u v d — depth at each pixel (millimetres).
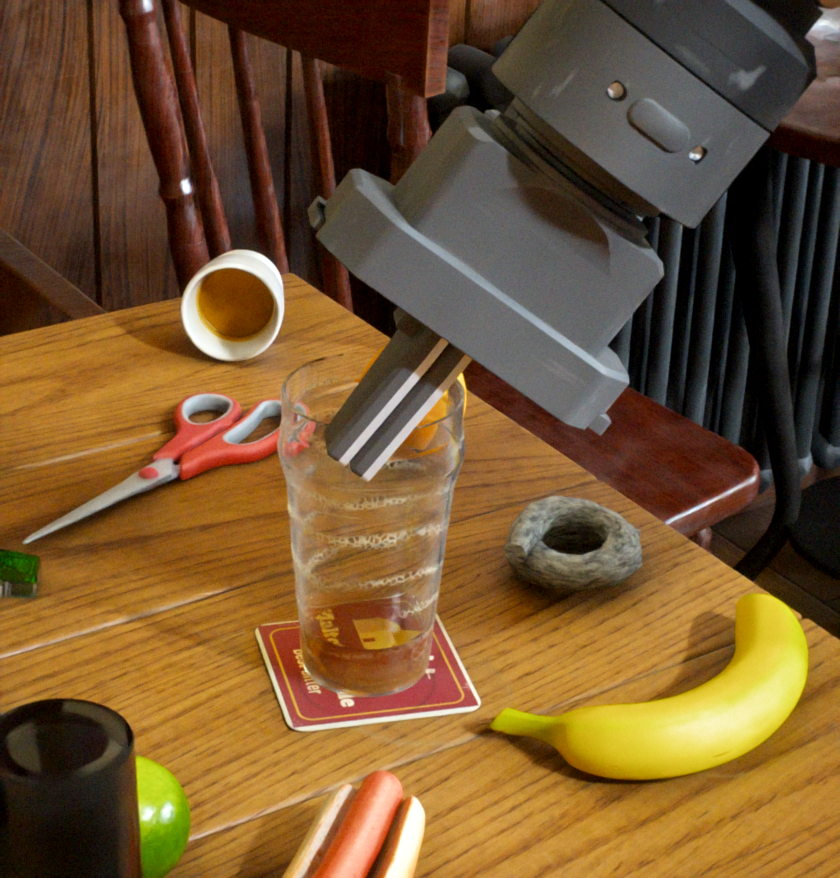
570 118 686
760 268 2149
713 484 1842
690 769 972
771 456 2257
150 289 2108
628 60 679
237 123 2087
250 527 1178
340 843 876
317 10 1474
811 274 2481
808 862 932
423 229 707
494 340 720
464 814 955
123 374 1344
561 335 724
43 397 1312
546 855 931
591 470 1857
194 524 1179
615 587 1135
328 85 2130
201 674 1048
